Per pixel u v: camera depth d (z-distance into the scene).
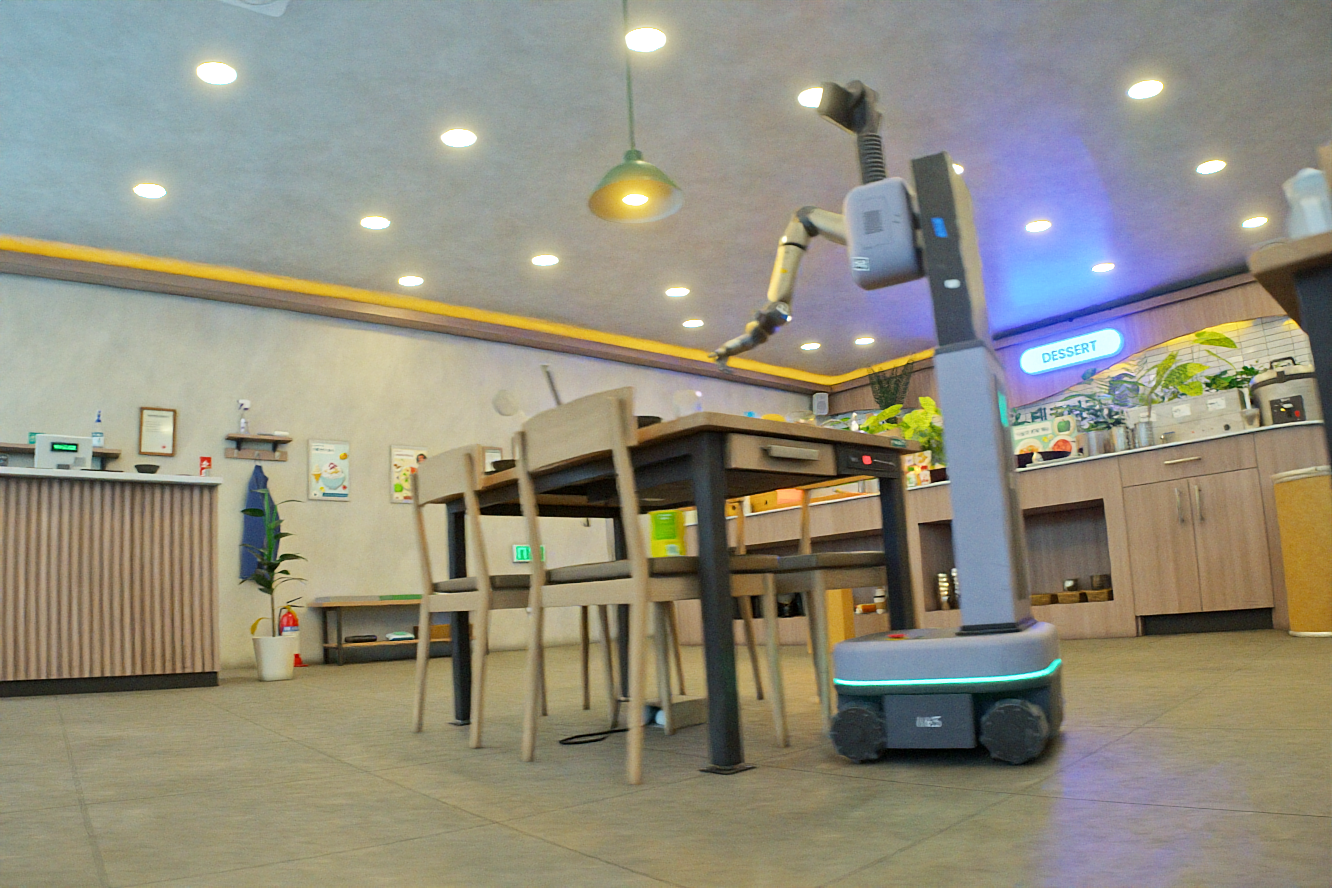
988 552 1.578
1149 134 4.295
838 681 1.689
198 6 2.896
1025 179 4.878
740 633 5.734
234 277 5.585
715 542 1.702
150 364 5.221
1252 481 3.340
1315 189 1.124
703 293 6.704
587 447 1.754
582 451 1.765
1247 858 0.830
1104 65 3.659
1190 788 1.144
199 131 3.760
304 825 1.301
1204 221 5.464
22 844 1.109
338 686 3.912
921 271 1.819
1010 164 4.688
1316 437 3.202
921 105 4.057
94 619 3.614
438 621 6.377
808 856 1.061
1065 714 1.920
